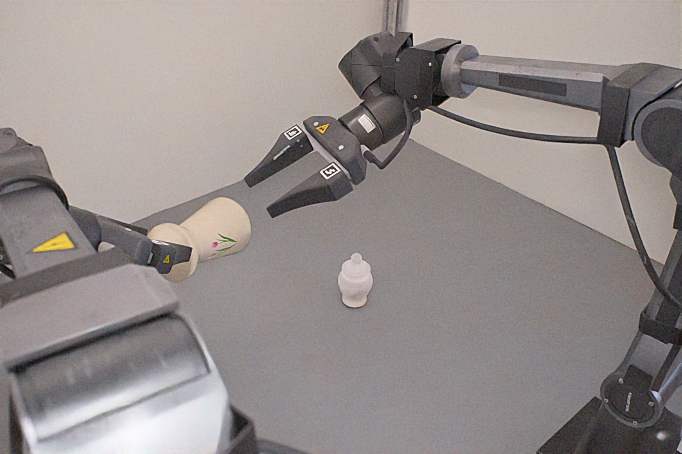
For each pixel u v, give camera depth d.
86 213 0.619
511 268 1.117
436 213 1.248
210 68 1.160
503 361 0.939
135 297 0.324
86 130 1.055
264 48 1.219
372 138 0.770
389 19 1.373
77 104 1.025
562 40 1.131
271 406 0.860
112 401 0.279
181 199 1.245
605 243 1.186
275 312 1.008
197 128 1.198
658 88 0.549
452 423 0.846
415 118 0.782
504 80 0.654
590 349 0.964
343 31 1.332
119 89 1.062
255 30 1.188
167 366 0.293
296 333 0.972
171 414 0.283
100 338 0.327
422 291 1.060
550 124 1.210
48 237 0.385
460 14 1.271
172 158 1.191
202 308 1.010
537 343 0.971
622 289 1.080
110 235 0.619
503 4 1.192
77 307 0.317
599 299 1.057
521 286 1.078
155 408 0.282
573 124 1.174
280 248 1.142
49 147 1.025
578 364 0.938
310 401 0.869
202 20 1.107
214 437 0.291
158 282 0.335
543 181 1.267
